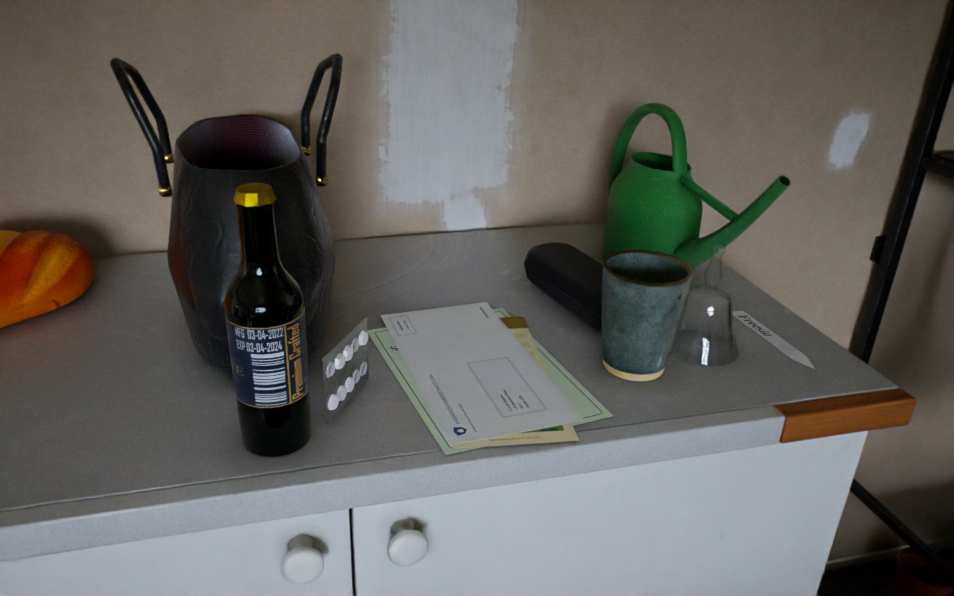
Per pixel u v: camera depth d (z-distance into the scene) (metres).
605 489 0.650
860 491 1.287
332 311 0.787
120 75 0.610
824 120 1.083
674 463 0.657
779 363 0.715
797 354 0.728
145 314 0.771
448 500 0.612
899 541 1.567
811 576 0.777
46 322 0.751
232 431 0.599
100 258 0.894
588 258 0.825
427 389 0.653
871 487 1.468
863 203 1.165
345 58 0.885
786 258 1.174
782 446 0.682
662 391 0.666
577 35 0.941
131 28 0.818
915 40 1.063
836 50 1.039
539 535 0.655
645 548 0.696
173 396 0.641
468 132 0.961
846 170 1.130
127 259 0.894
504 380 0.669
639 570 0.707
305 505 0.553
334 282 0.850
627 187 0.857
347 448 0.583
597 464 0.607
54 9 0.793
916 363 1.348
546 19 0.923
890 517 1.230
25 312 0.742
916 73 1.087
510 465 0.585
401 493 0.570
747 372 0.698
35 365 0.680
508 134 0.975
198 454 0.573
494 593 0.672
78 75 0.825
